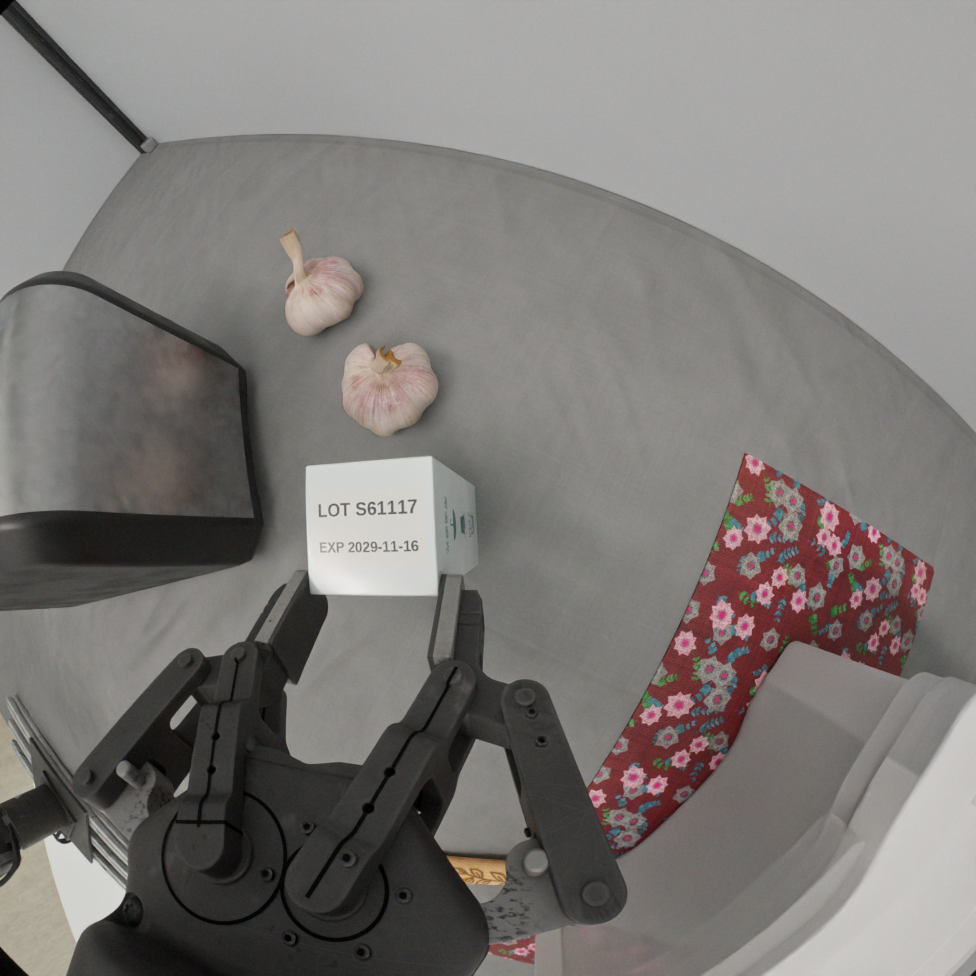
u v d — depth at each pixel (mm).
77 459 103
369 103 231
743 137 151
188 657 90
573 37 135
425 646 225
